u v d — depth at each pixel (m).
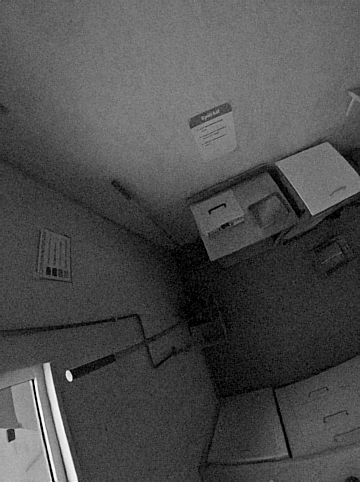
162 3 0.224
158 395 0.677
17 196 0.461
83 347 0.492
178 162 0.805
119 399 0.484
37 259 0.477
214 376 1.415
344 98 0.566
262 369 1.281
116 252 0.982
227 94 0.523
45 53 0.238
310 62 0.404
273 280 1.538
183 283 1.872
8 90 0.263
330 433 0.459
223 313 1.617
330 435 0.449
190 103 0.532
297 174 0.860
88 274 0.697
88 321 0.577
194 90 0.486
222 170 0.956
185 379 0.979
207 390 1.167
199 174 0.935
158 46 0.324
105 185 0.780
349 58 0.373
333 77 0.459
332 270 1.276
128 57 0.331
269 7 0.247
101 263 0.814
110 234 0.996
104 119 0.488
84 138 0.521
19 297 0.363
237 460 0.529
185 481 0.420
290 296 1.424
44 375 0.331
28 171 0.521
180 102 0.519
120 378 0.555
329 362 1.054
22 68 0.240
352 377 0.730
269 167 1.043
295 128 0.747
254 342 1.408
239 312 1.563
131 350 0.467
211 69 0.422
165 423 0.587
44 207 0.580
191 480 0.445
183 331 1.340
